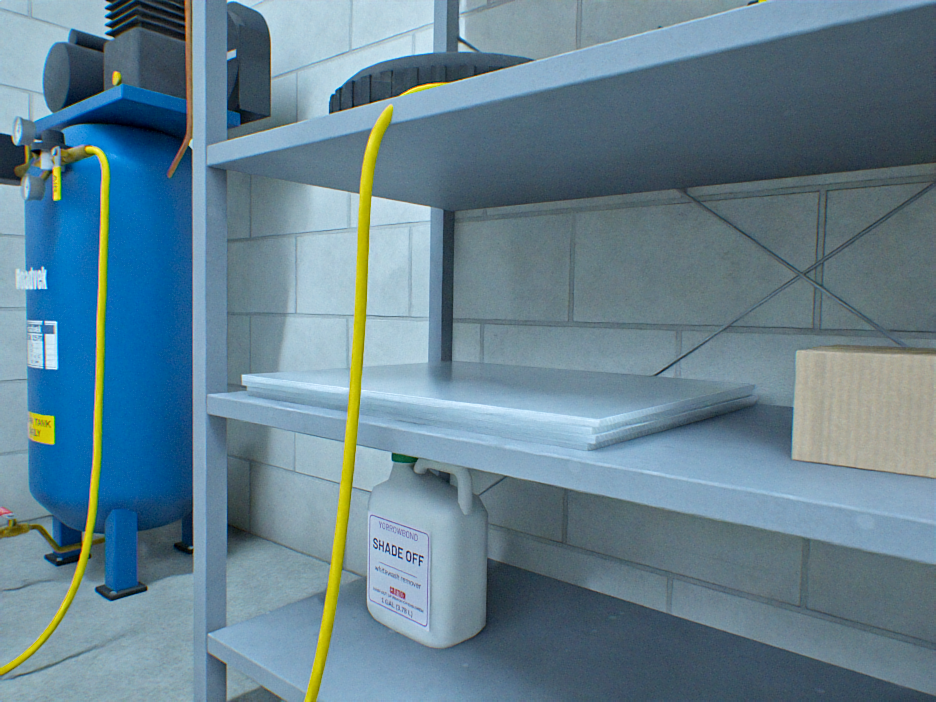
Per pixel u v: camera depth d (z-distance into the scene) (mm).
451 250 1428
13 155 1557
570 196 1214
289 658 981
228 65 1594
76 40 1668
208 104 1011
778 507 517
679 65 565
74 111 1517
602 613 1148
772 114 698
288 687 921
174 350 1547
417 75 852
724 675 958
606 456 638
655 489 579
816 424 624
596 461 617
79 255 1457
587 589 1246
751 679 949
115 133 1501
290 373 1039
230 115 1548
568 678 942
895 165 919
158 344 1520
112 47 1501
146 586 1544
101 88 1662
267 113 1585
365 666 963
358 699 882
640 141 817
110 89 1402
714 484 547
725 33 531
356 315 764
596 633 1076
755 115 702
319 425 863
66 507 1498
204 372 1030
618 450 667
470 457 707
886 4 463
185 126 1576
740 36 524
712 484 548
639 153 878
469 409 745
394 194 1228
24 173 1535
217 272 1036
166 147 1549
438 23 1397
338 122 822
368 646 1021
